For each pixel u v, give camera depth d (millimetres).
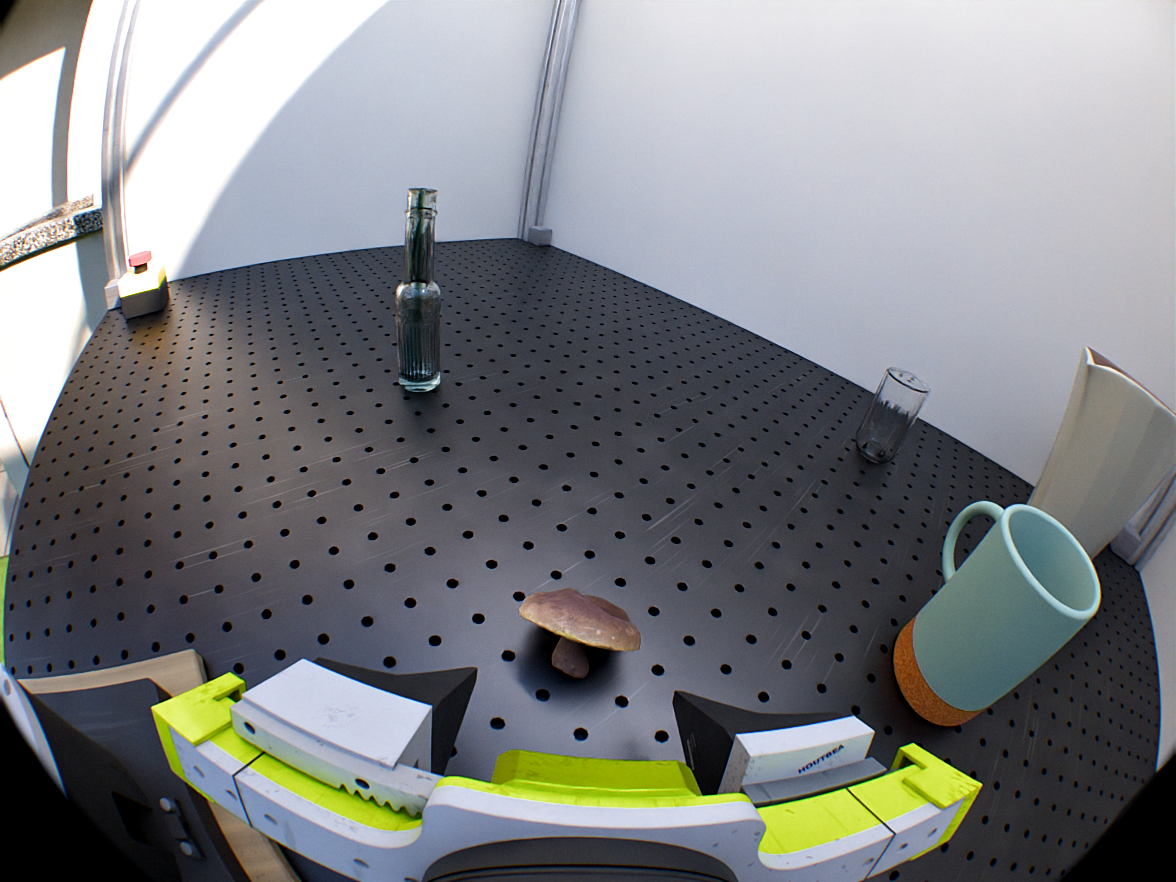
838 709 147
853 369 524
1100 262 244
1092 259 253
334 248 660
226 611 132
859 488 320
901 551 253
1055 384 316
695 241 665
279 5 372
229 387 283
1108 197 214
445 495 250
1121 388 134
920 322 444
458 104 695
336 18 454
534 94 792
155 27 228
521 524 242
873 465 354
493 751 122
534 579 209
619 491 284
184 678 84
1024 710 109
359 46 511
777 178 542
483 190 826
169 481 179
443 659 156
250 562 163
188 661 92
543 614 150
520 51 717
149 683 64
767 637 190
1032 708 107
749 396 440
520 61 730
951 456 388
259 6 348
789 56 470
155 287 346
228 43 347
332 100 531
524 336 477
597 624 147
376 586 180
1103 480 145
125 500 147
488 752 121
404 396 334
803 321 565
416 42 574
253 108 440
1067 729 75
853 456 364
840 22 400
